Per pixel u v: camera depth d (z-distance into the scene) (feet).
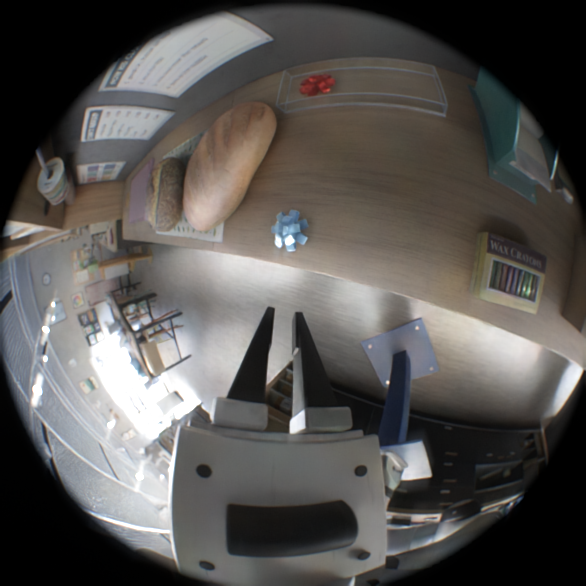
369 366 4.152
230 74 0.515
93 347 10.555
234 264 5.316
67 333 7.569
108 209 2.251
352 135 0.605
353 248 0.797
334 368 4.675
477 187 0.415
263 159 0.853
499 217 0.397
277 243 0.942
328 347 4.571
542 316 0.321
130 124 0.668
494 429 2.266
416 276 0.692
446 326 2.998
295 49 0.309
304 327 0.412
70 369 7.516
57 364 5.629
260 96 0.686
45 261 4.416
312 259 0.912
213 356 7.772
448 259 0.597
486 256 0.425
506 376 2.221
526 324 0.402
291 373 4.962
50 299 5.526
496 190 0.359
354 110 0.538
